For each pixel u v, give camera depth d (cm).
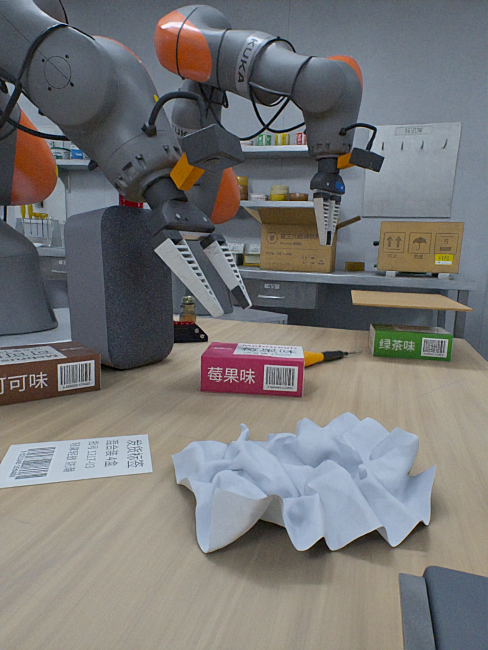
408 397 59.3
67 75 52.3
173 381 61.9
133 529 29.8
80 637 21.9
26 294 104.5
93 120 54.3
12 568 26.2
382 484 32.8
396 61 251.4
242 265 271.9
